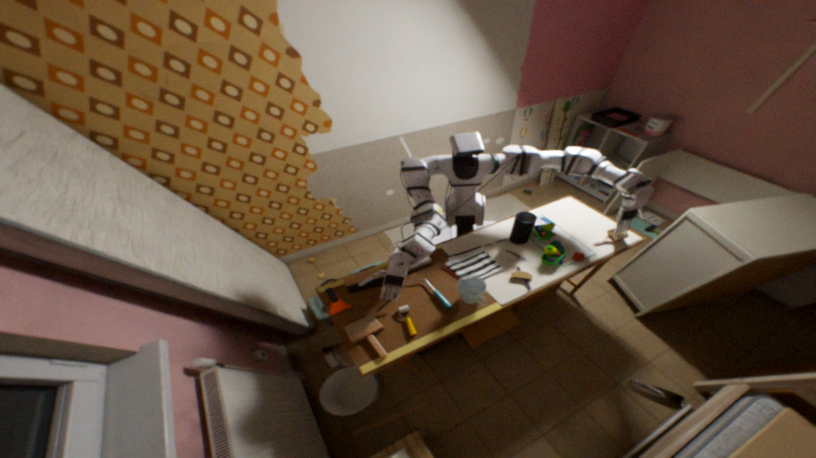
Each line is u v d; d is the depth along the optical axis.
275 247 2.099
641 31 1.997
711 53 1.781
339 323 1.084
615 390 1.609
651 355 1.746
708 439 1.124
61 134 0.999
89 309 0.833
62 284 0.810
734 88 1.791
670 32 1.878
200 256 1.236
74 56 0.964
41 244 0.714
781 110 1.686
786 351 1.759
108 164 1.117
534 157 1.165
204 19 1.032
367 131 1.689
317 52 1.267
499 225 1.462
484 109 1.962
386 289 1.192
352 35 1.276
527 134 2.386
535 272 1.250
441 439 1.452
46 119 0.984
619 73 2.264
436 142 2.001
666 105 2.136
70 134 1.042
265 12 1.090
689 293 1.509
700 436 1.173
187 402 0.923
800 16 1.446
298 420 1.262
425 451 1.174
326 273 2.197
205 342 1.185
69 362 0.747
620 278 1.976
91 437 0.693
